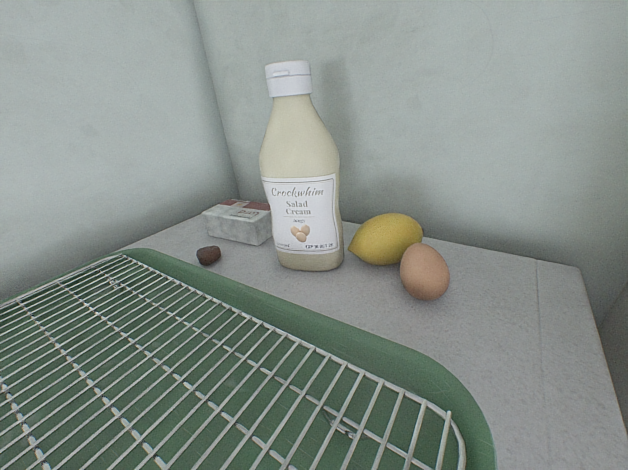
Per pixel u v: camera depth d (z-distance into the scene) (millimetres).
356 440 134
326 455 149
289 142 243
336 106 390
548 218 310
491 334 215
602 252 297
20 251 338
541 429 155
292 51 389
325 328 210
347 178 434
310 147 241
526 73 266
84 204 381
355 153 406
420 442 151
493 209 337
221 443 159
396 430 157
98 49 359
